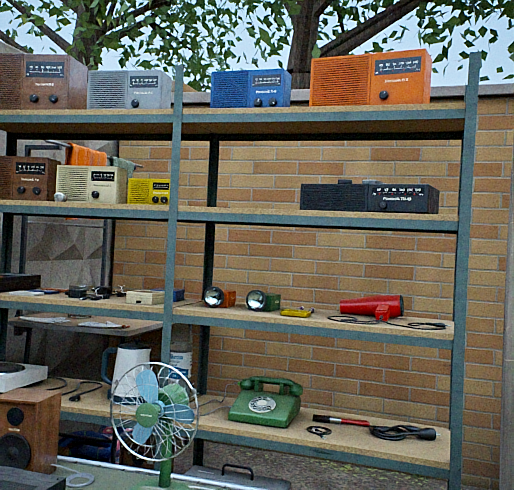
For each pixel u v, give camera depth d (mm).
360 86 1937
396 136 2159
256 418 2002
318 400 3342
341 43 6032
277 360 3413
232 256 3499
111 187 2214
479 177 3121
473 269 3122
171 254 2018
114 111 2091
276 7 6954
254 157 3470
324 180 3350
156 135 2430
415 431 1952
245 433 1938
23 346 3016
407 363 3209
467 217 1751
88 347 3563
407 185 1831
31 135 2597
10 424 1835
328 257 3337
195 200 3571
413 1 6026
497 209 3095
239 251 3487
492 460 3089
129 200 2204
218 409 2159
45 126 2410
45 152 3114
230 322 1957
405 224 1803
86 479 1870
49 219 3164
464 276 1751
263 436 1921
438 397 3163
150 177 3658
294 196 3398
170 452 1610
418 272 3199
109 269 3760
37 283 2503
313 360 3353
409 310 3210
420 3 6013
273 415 1998
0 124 2428
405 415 3209
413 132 2142
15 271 2950
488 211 3106
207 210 1987
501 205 3090
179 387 1765
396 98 1889
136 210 2061
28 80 2275
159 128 2305
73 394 2281
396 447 1863
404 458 1797
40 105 2266
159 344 3624
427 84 1911
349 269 3303
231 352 3492
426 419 3179
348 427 2032
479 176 3121
